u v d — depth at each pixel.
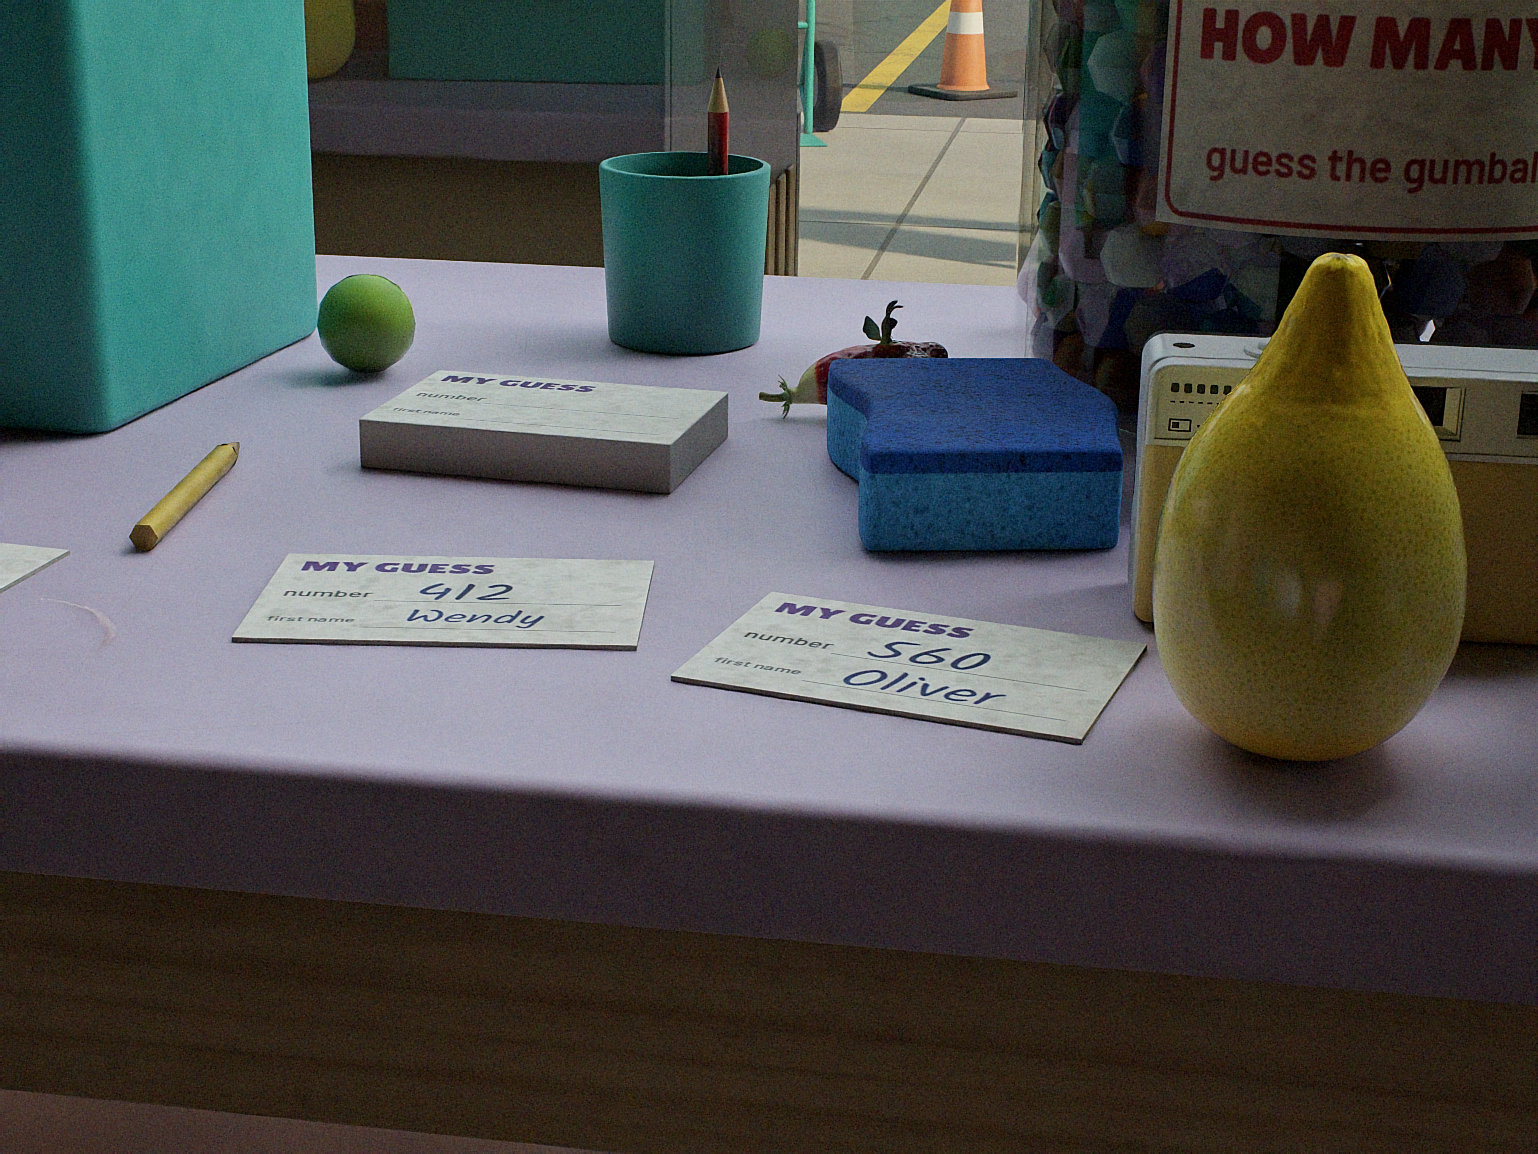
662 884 0.456
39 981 0.524
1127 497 0.643
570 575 0.570
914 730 0.484
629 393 0.687
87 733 0.476
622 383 0.756
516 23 1.348
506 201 1.382
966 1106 0.496
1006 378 0.655
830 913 0.453
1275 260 0.647
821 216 5.383
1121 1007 0.483
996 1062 0.492
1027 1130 0.496
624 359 0.787
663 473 0.638
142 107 0.686
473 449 0.650
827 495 0.641
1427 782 0.462
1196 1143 0.490
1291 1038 0.479
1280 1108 0.485
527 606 0.549
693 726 0.484
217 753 0.468
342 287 0.749
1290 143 0.624
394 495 0.635
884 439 0.593
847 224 5.291
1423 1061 0.476
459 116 1.370
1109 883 0.441
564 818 0.455
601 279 0.911
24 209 0.666
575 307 0.862
